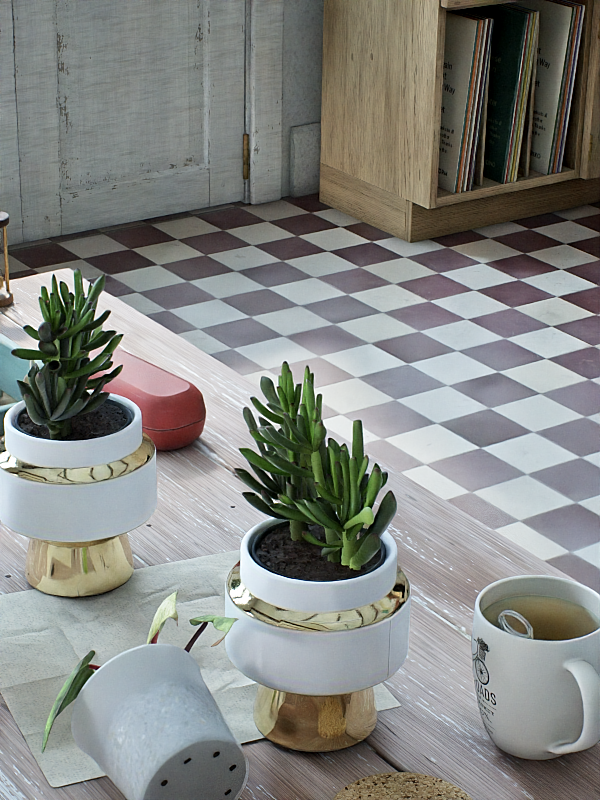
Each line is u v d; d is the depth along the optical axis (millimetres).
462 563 1511
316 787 1229
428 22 3258
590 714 1187
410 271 3308
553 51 3463
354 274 3289
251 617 1215
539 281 3273
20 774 1236
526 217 3595
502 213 3554
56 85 3317
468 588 1473
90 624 1411
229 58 3506
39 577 1449
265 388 1249
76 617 1420
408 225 3439
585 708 1187
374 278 3273
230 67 3514
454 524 1572
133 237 3450
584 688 1187
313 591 1198
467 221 3510
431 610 1444
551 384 2857
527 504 2486
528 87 3415
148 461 1423
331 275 3282
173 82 3455
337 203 3615
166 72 3439
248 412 1276
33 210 3378
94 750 1190
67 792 1219
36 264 3308
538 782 1238
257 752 1264
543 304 3170
